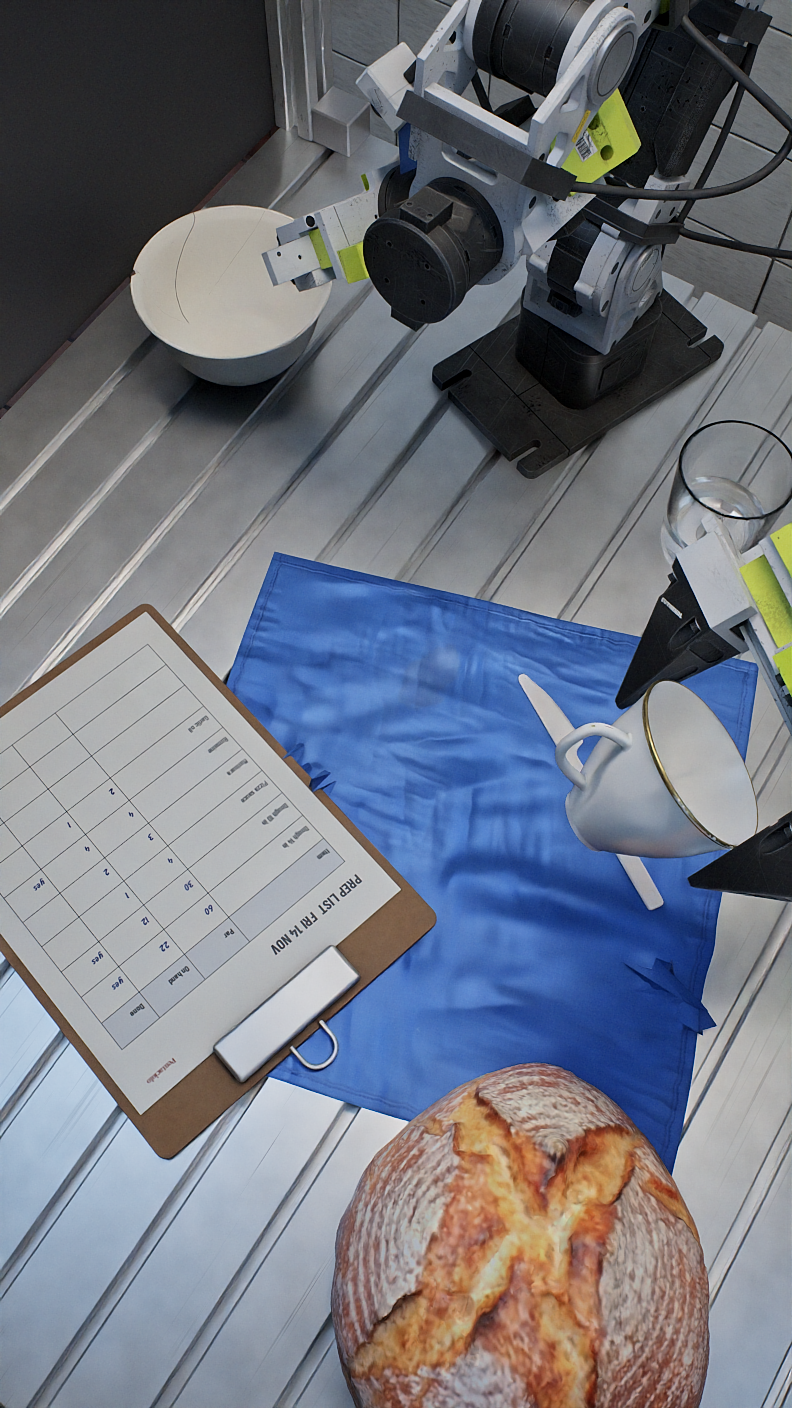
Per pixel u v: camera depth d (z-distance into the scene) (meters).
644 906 0.816
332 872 0.821
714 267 1.738
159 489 0.952
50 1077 0.771
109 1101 0.765
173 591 0.915
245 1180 0.746
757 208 1.617
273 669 0.888
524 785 0.852
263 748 0.857
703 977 0.797
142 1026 0.779
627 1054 0.777
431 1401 0.620
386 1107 0.764
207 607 0.909
